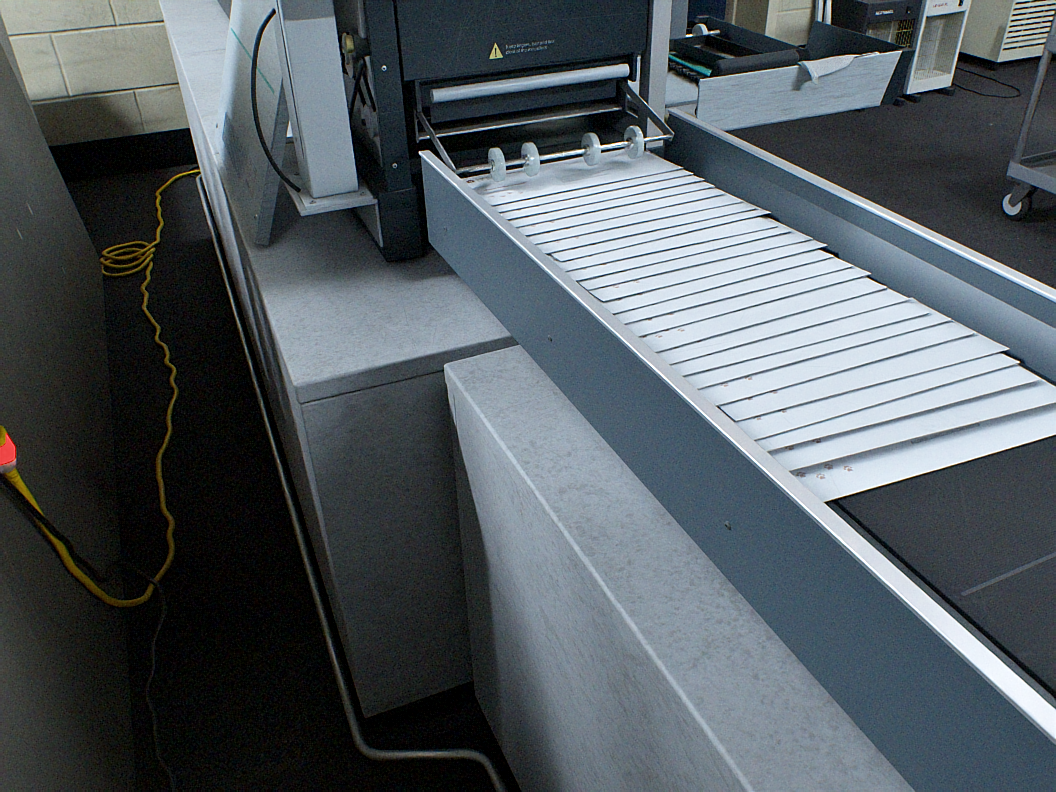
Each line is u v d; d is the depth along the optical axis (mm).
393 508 1021
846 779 521
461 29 982
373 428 951
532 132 1214
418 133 1070
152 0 2904
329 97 985
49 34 2844
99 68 2947
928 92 3737
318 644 1374
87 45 2900
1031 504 541
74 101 2969
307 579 1489
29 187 1861
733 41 1562
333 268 1105
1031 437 593
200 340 2159
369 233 1152
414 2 948
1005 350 672
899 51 1215
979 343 683
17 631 953
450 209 919
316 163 1017
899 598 423
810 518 476
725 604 635
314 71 964
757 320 718
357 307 1019
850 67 1197
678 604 636
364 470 976
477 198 848
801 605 505
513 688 1002
